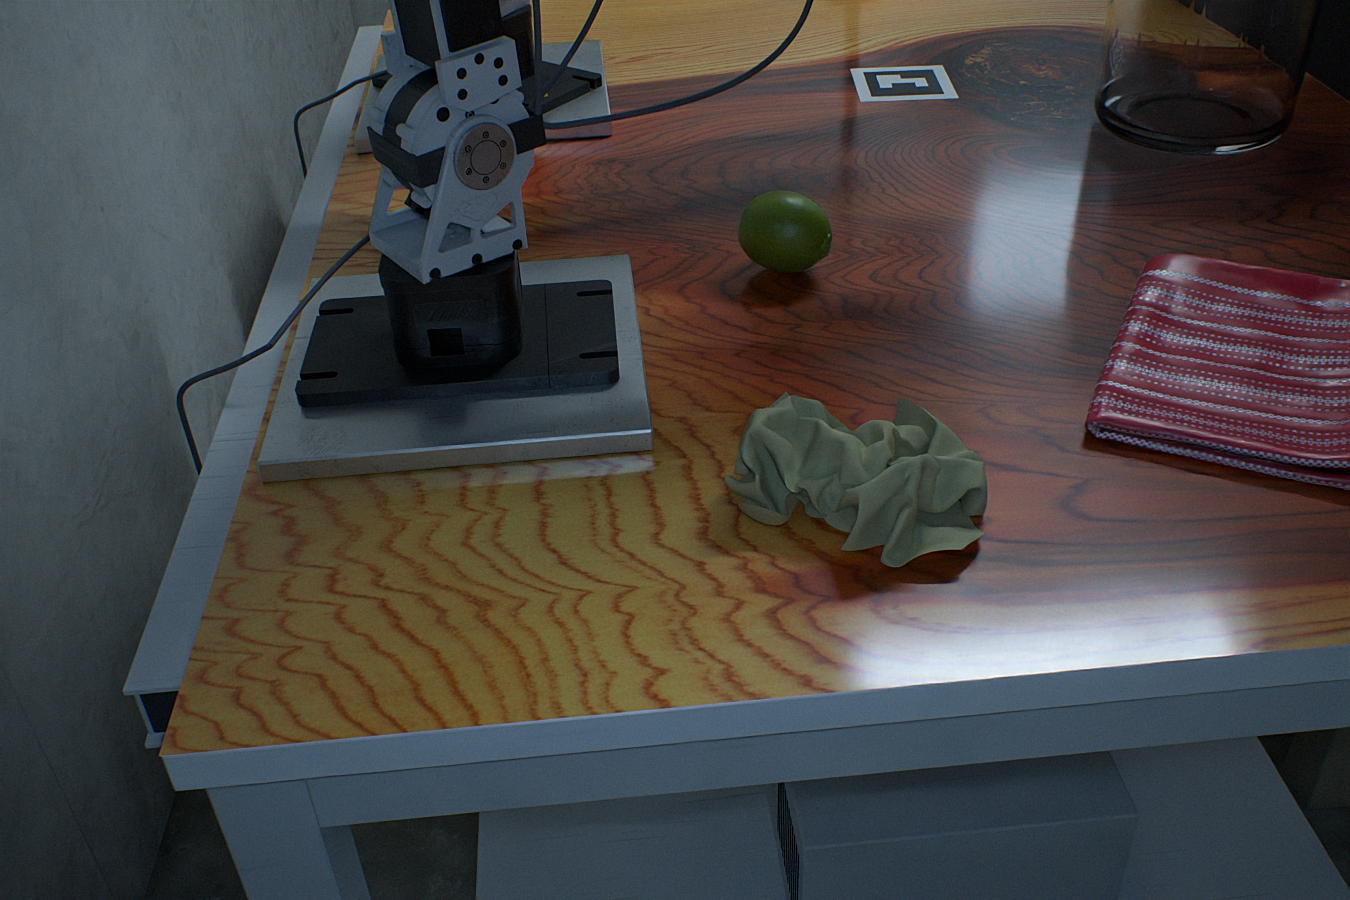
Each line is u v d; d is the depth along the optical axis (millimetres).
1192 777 1347
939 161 1151
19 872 1255
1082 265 981
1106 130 1194
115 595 1538
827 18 1499
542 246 1044
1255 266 920
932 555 713
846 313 936
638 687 640
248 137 2272
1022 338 898
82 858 1396
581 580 707
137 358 1667
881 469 715
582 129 1222
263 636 681
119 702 1526
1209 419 788
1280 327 874
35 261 1392
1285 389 814
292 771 630
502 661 658
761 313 940
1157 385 823
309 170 1198
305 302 906
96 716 1459
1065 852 1114
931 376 862
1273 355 847
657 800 1350
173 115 1880
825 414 771
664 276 993
